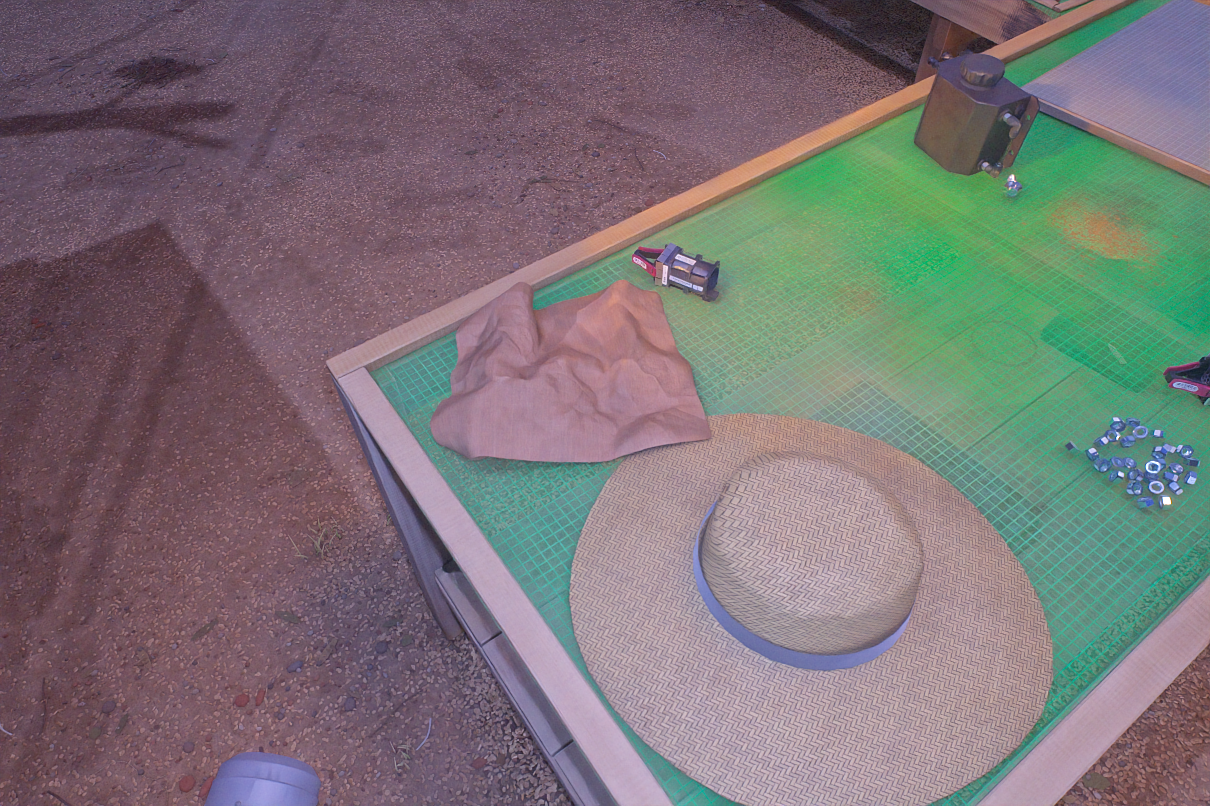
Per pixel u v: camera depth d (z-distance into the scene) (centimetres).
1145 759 128.9
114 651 146.2
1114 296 101.5
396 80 279.0
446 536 79.6
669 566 75.9
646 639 71.8
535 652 71.5
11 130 265.3
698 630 71.6
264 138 257.3
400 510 112.7
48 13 323.0
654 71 277.5
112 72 289.1
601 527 80.6
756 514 67.5
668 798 63.6
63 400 186.5
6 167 251.0
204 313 204.4
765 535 66.1
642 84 272.0
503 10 312.0
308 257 217.7
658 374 92.2
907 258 107.4
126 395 186.9
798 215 114.0
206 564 157.3
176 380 189.5
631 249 110.1
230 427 179.7
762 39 290.1
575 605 75.5
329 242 221.6
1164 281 103.0
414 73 281.8
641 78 274.7
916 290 103.3
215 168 247.0
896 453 85.7
